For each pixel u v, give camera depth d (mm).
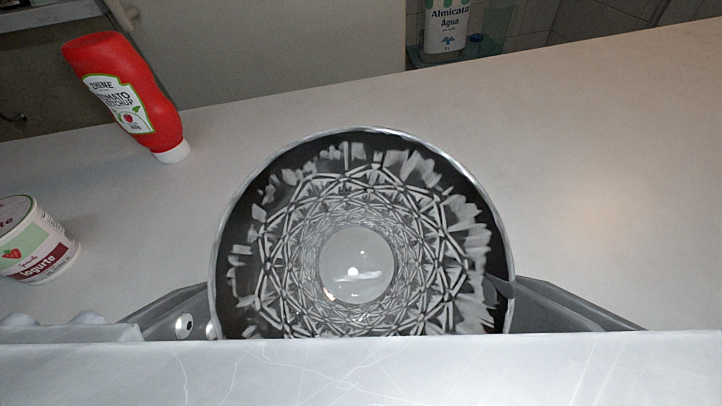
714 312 196
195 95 708
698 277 212
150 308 71
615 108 355
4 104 736
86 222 338
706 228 237
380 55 673
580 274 225
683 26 475
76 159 435
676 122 325
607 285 217
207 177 366
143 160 410
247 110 470
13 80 695
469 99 409
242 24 604
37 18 577
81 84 715
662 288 210
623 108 353
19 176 424
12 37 631
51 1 580
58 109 757
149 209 339
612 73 408
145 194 359
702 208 249
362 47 657
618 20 941
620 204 263
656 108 345
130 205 348
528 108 378
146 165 401
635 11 883
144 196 356
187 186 359
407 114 404
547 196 279
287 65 673
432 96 427
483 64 474
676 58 413
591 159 304
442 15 948
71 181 398
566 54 461
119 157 424
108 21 623
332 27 622
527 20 1215
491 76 445
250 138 413
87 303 264
